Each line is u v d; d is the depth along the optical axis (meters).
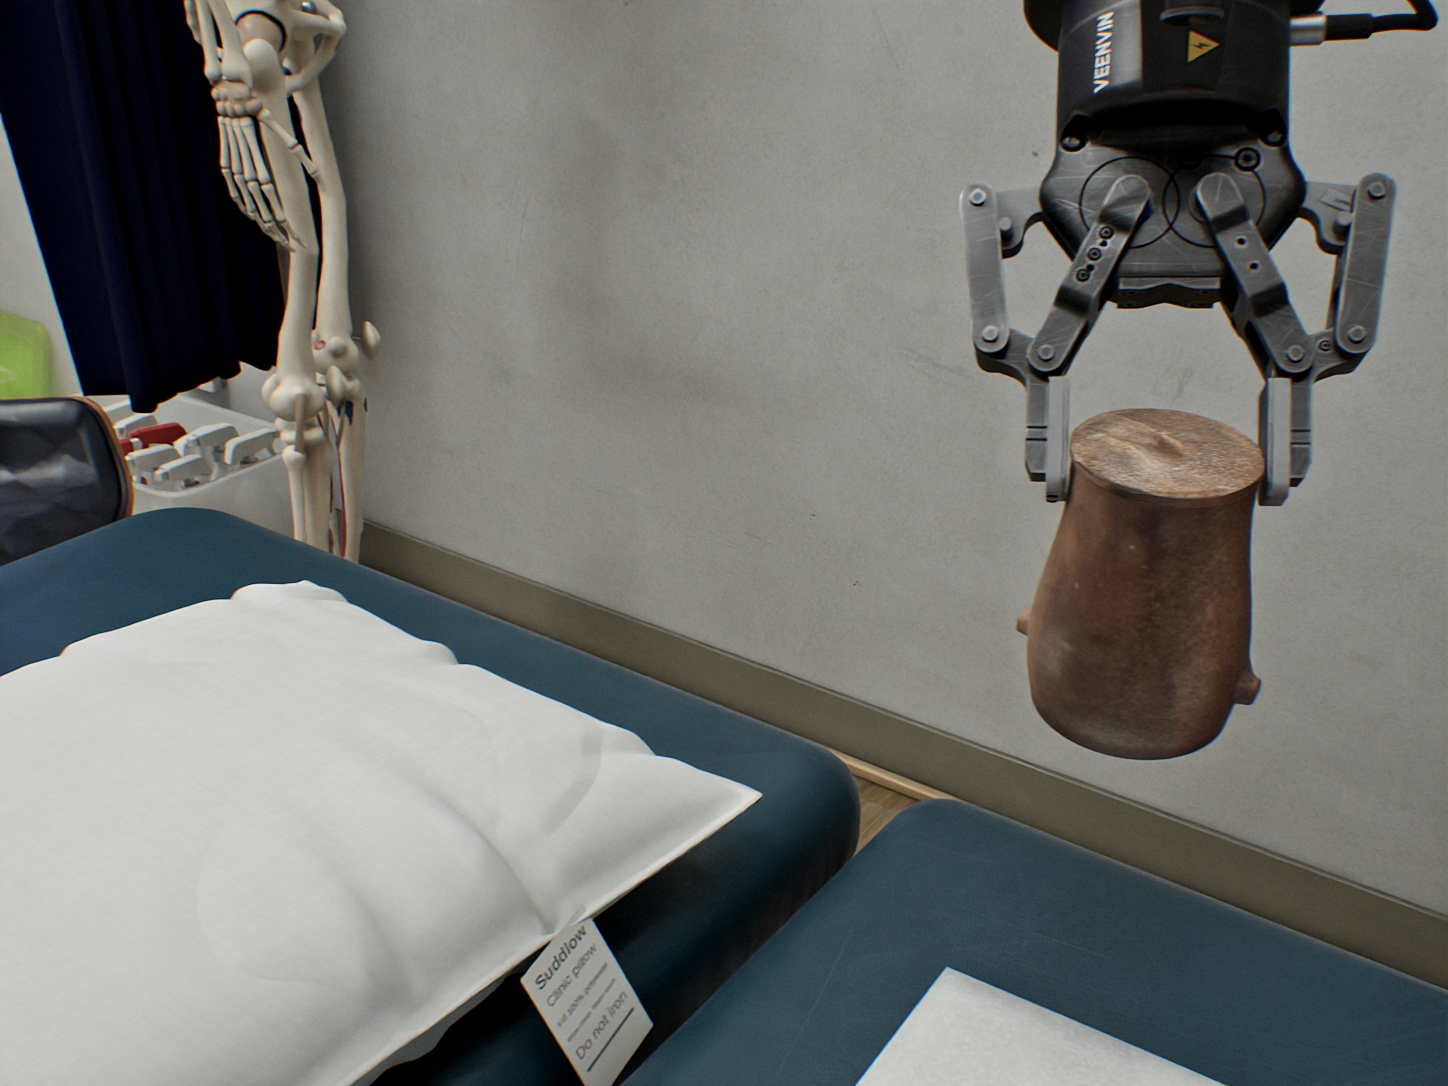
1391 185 0.458
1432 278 1.366
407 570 2.474
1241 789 1.686
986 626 1.816
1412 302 1.384
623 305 1.978
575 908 0.619
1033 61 1.516
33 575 0.986
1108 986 0.639
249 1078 0.507
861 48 1.627
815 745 0.815
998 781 1.882
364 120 2.146
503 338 2.141
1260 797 1.675
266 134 1.501
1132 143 0.477
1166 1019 0.621
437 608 0.950
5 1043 0.477
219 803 0.579
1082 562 0.466
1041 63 1.512
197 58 2.021
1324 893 1.660
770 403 1.889
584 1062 0.607
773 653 2.050
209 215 2.049
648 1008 0.667
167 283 2.041
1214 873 1.738
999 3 1.515
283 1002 0.521
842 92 1.662
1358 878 1.639
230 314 2.133
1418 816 1.570
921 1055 0.601
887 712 1.955
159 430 2.529
